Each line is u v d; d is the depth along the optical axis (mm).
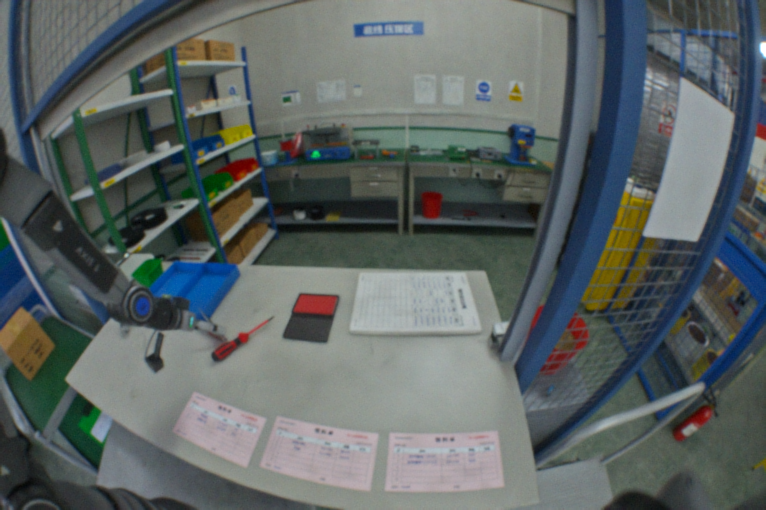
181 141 1303
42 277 634
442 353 542
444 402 448
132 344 534
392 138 2745
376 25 2066
